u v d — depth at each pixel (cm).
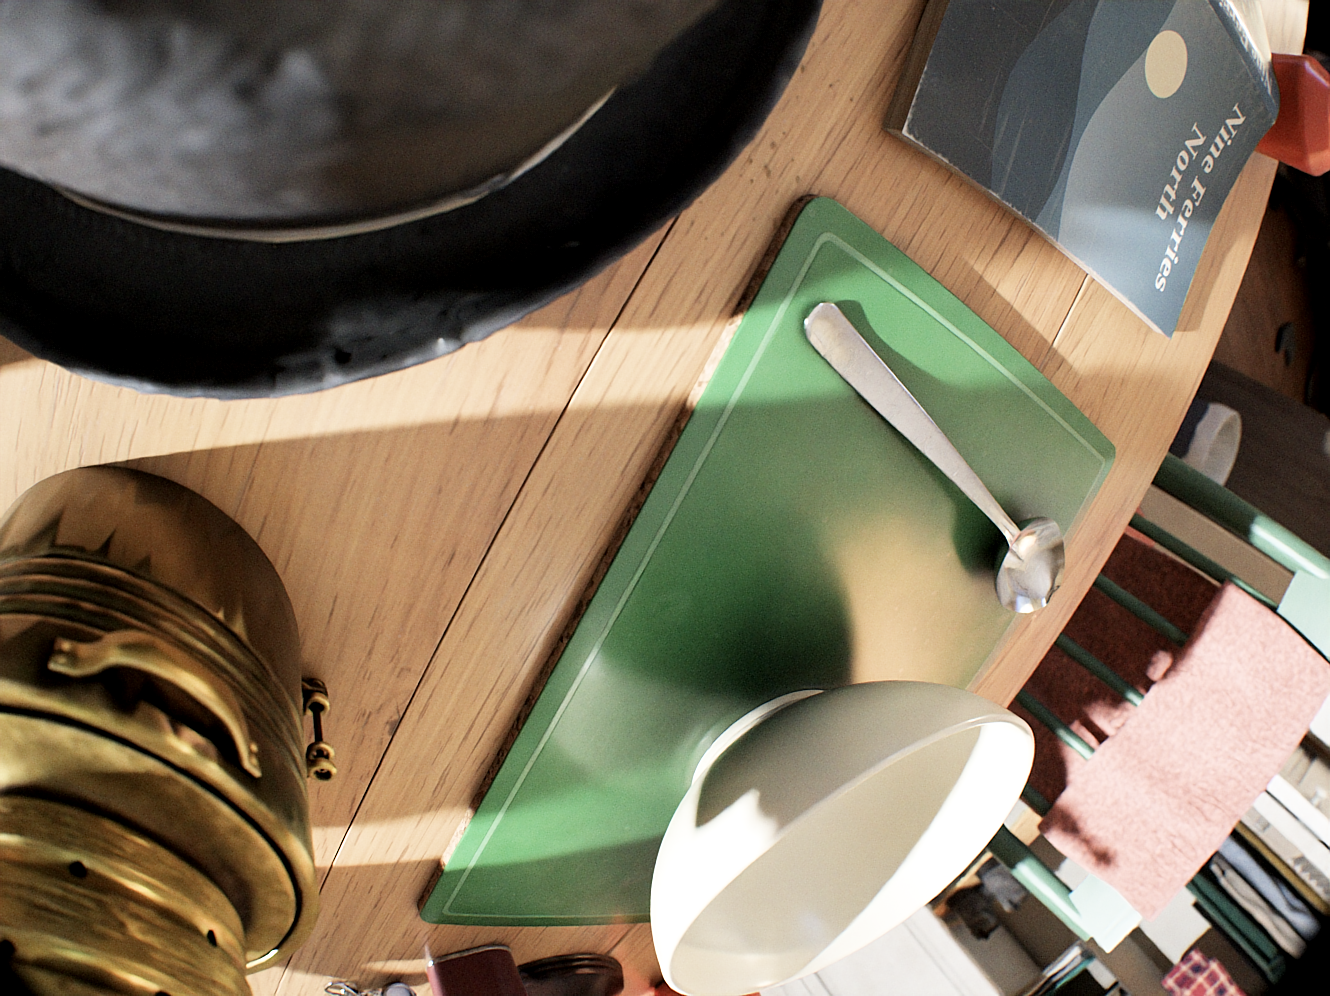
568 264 14.5
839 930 25.7
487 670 20.6
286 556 16.7
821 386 20.1
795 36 14.0
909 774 27.1
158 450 14.3
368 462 16.7
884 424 21.7
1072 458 27.0
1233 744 42.0
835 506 22.3
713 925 24.4
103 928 6.3
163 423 14.1
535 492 18.8
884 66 17.3
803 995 159.1
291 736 12.9
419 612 18.9
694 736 24.4
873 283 19.4
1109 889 46.5
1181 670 48.0
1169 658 53.1
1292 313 197.5
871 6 16.3
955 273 21.2
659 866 20.4
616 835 25.4
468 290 14.9
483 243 15.2
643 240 14.4
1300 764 80.2
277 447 15.6
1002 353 22.6
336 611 17.9
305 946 23.2
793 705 22.4
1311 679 37.1
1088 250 22.0
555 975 28.6
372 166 5.8
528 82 5.1
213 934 8.6
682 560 20.8
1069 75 18.2
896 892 26.1
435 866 23.5
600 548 20.3
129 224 11.9
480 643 20.1
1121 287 23.6
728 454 19.8
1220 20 16.8
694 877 18.1
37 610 9.0
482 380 17.0
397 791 21.3
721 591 21.9
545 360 17.4
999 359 22.7
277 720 12.6
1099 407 27.5
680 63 15.0
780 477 20.9
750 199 17.6
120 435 13.7
